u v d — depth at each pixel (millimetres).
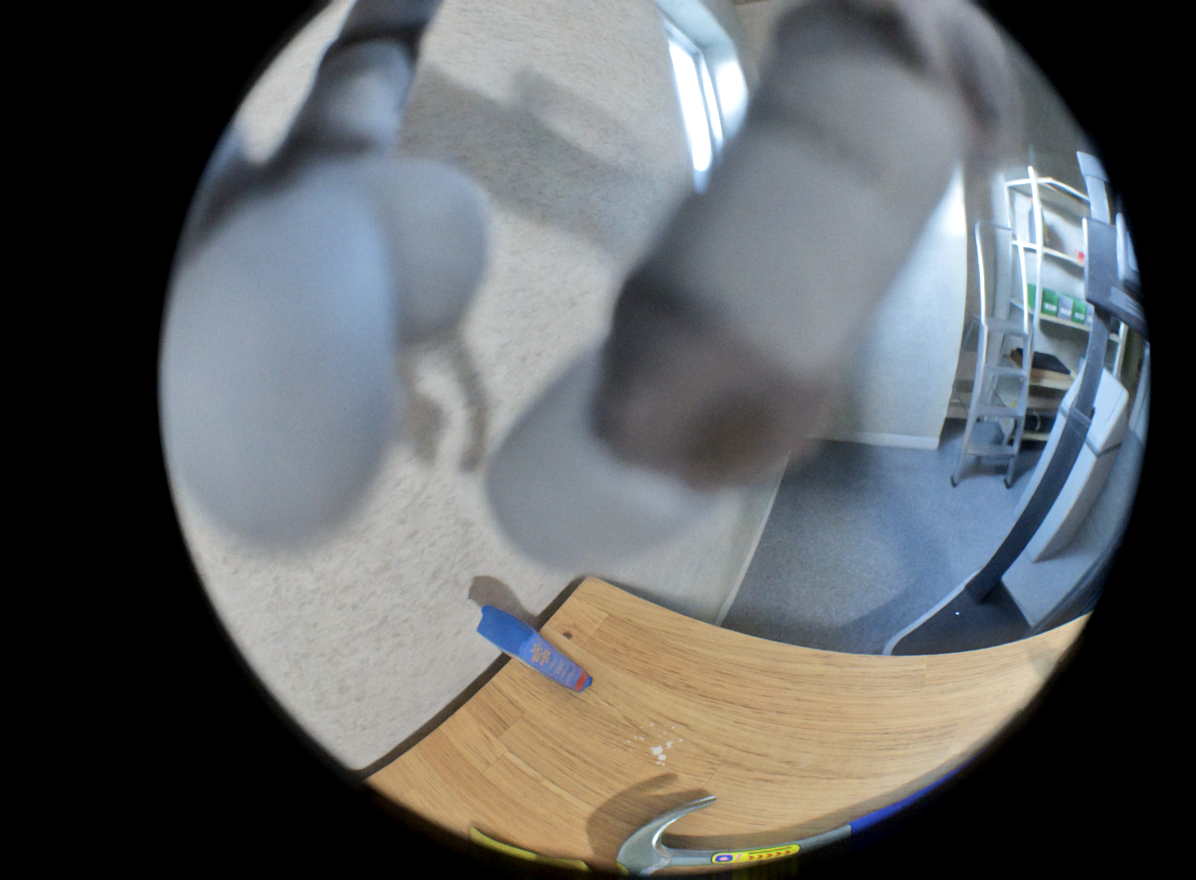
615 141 285
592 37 214
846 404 1594
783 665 161
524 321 228
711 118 907
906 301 1206
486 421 206
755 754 94
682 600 565
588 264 280
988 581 395
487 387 205
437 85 115
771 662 166
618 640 208
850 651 644
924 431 1374
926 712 63
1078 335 635
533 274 229
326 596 83
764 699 137
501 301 208
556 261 247
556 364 260
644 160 334
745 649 183
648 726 131
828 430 1704
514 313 219
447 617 161
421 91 107
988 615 339
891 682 107
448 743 84
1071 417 213
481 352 199
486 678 177
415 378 158
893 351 1339
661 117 354
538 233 227
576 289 271
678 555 515
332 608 83
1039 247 584
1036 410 950
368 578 115
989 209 904
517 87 170
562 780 79
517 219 208
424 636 139
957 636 360
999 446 938
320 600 77
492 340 206
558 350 261
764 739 104
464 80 130
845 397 1582
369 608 108
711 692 153
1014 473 905
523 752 99
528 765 87
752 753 95
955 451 1274
